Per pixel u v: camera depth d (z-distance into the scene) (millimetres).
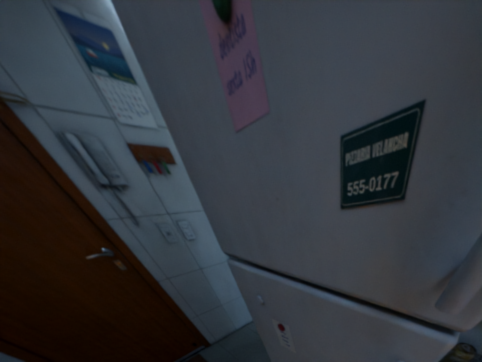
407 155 126
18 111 701
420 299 188
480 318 166
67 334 1076
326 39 116
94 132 845
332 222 194
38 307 950
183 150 269
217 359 1769
